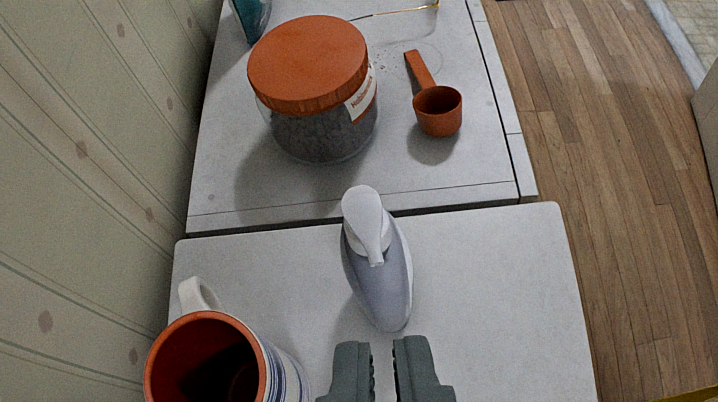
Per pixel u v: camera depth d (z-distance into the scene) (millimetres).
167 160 459
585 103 1375
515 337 347
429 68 501
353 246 264
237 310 388
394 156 457
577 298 352
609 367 1029
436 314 364
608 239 1174
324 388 350
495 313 358
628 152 1279
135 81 401
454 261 381
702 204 1170
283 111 392
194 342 292
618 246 1161
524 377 332
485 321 356
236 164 479
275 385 258
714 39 1437
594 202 1227
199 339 293
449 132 442
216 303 325
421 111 462
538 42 1511
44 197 270
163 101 457
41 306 255
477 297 366
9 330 223
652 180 1228
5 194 233
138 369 358
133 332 360
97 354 306
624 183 1238
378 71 508
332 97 383
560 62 1460
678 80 1372
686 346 1011
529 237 381
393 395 341
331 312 377
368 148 465
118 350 334
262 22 553
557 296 356
